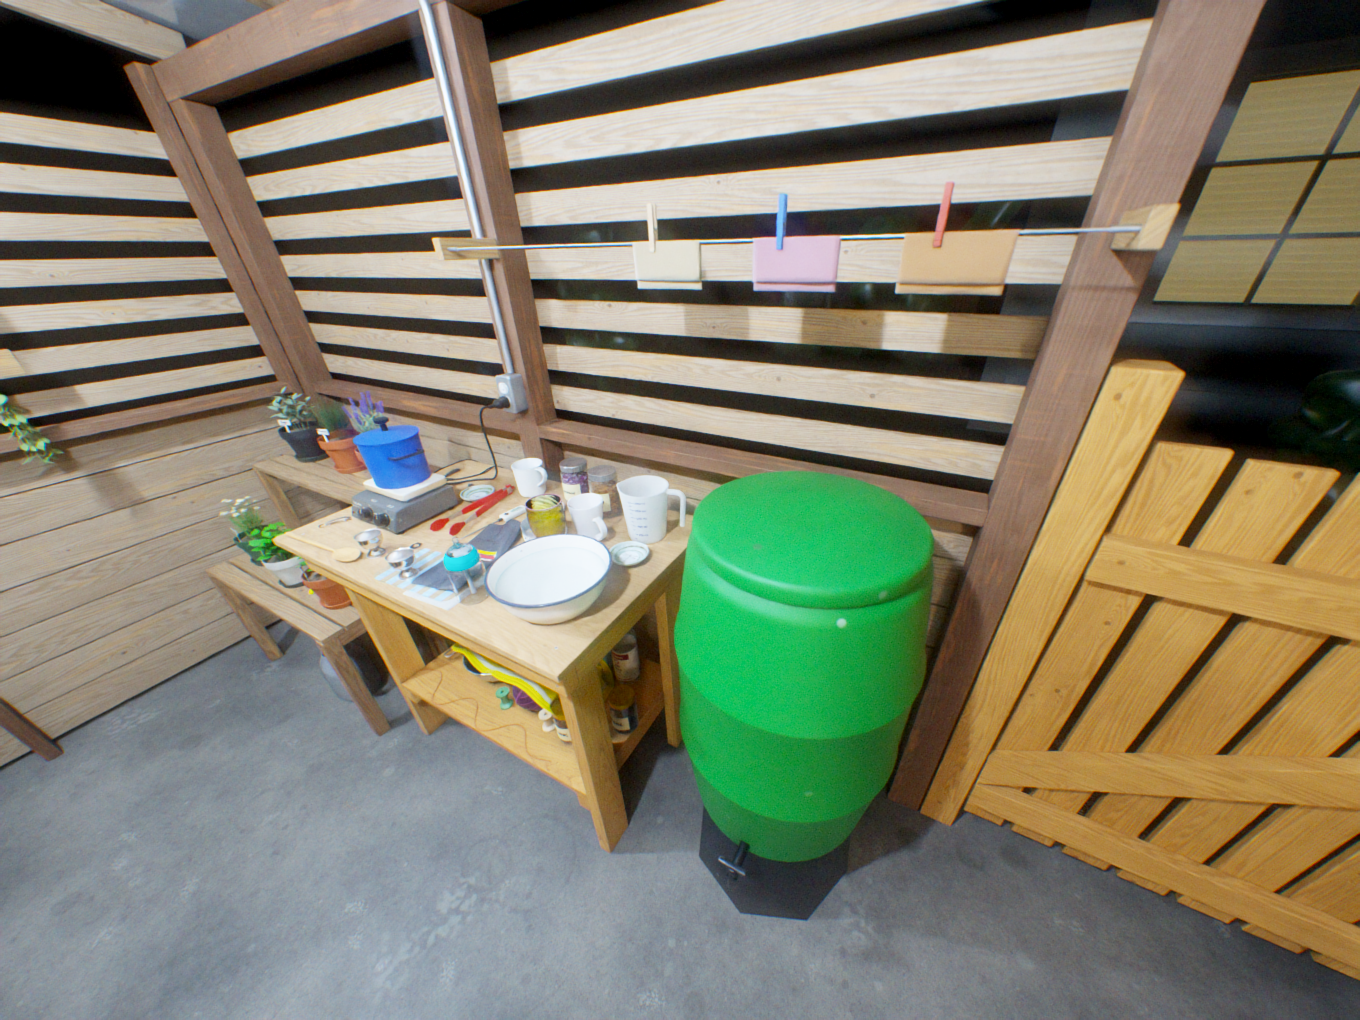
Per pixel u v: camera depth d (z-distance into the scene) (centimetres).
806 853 98.7
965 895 122.6
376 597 112.4
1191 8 53.6
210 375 179.1
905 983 108.2
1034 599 94.0
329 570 110.2
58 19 127.4
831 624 64.8
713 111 87.9
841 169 82.9
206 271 171.8
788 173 86.9
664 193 99.1
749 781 84.4
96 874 130.4
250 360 188.2
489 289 120.6
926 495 96.5
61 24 128.5
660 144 95.0
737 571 67.6
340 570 107.5
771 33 78.7
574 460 129.0
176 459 176.3
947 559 108.0
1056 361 74.5
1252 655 84.0
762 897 115.6
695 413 121.5
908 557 68.8
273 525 157.5
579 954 113.7
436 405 161.0
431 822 140.8
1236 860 103.9
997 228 252.1
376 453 115.9
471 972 111.2
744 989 107.8
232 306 180.0
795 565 67.1
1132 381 71.3
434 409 160.7
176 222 162.8
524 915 120.6
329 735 167.0
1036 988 107.1
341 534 121.5
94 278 150.5
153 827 140.9
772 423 112.5
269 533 155.1
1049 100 67.9
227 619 201.1
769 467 110.3
